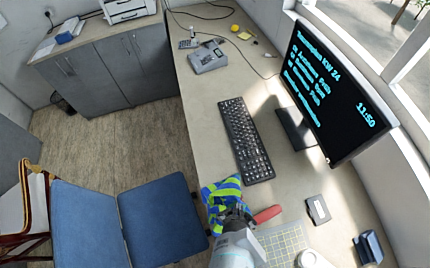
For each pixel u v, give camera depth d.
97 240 0.644
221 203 0.654
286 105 0.896
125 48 1.213
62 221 0.516
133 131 1.720
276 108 0.888
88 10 1.292
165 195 0.954
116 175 1.497
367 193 0.654
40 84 1.695
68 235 0.511
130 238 0.842
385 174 0.552
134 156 1.586
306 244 0.578
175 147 1.620
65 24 1.105
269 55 1.086
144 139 1.671
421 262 0.398
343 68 0.461
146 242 0.832
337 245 0.566
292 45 0.675
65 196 0.583
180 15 1.433
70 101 1.485
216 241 0.396
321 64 0.548
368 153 0.624
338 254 0.549
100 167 1.537
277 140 0.799
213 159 0.765
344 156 0.542
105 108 1.715
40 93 1.790
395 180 0.510
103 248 0.649
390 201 0.538
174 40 1.224
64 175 1.497
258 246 0.370
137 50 1.302
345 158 0.540
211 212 0.641
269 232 0.610
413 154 0.461
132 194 0.965
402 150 0.472
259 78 0.996
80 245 0.539
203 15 1.411
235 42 1.181
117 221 0.848
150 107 1.861
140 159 1.570
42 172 1.050
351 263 0.526
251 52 1.120
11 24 1.075
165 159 1.565
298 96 0.742
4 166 1.122
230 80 0.993
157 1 1.285
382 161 0.560
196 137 0.821
